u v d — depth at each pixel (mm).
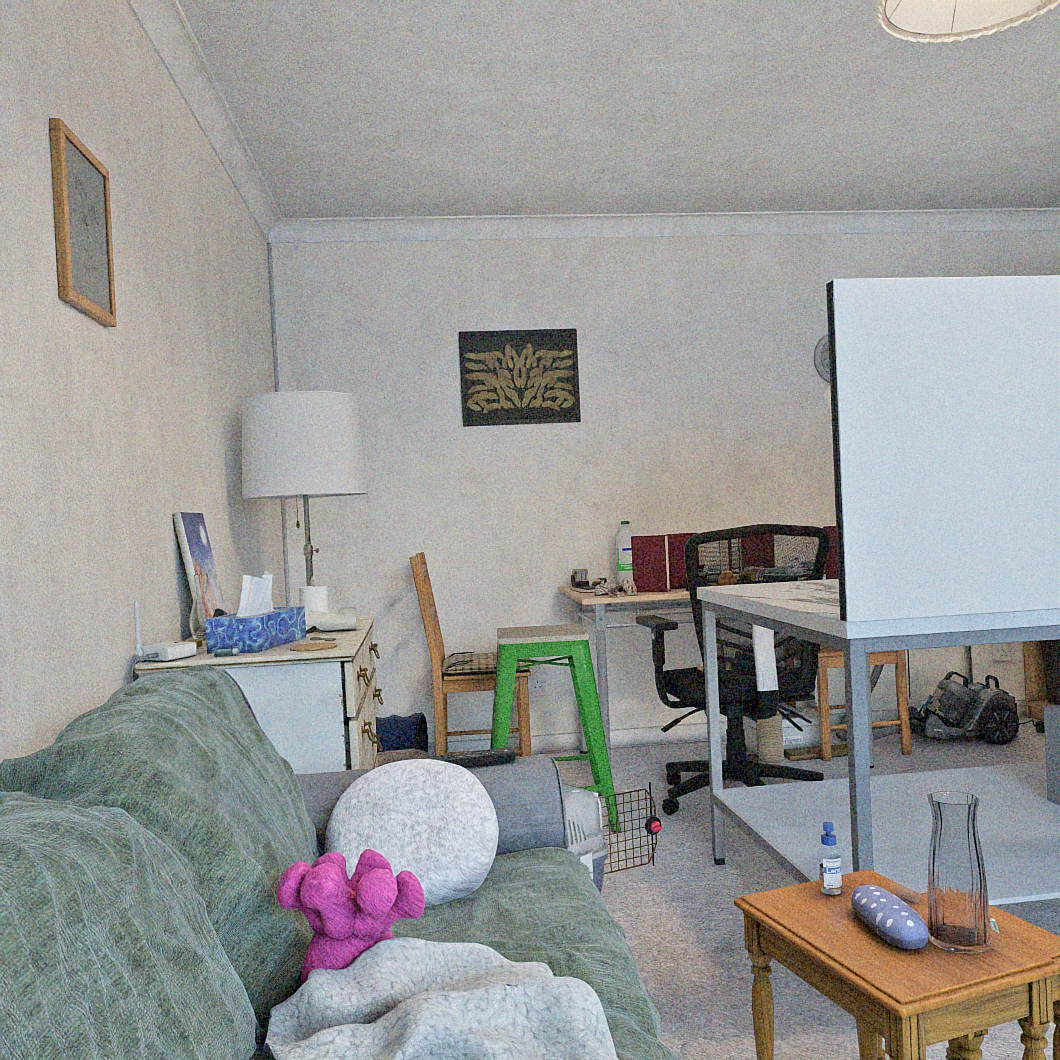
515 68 2802
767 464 4392
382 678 4215
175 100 2625
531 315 4265
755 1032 1514
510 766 1805
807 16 2582
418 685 4233
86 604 1762
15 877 767
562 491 4291
